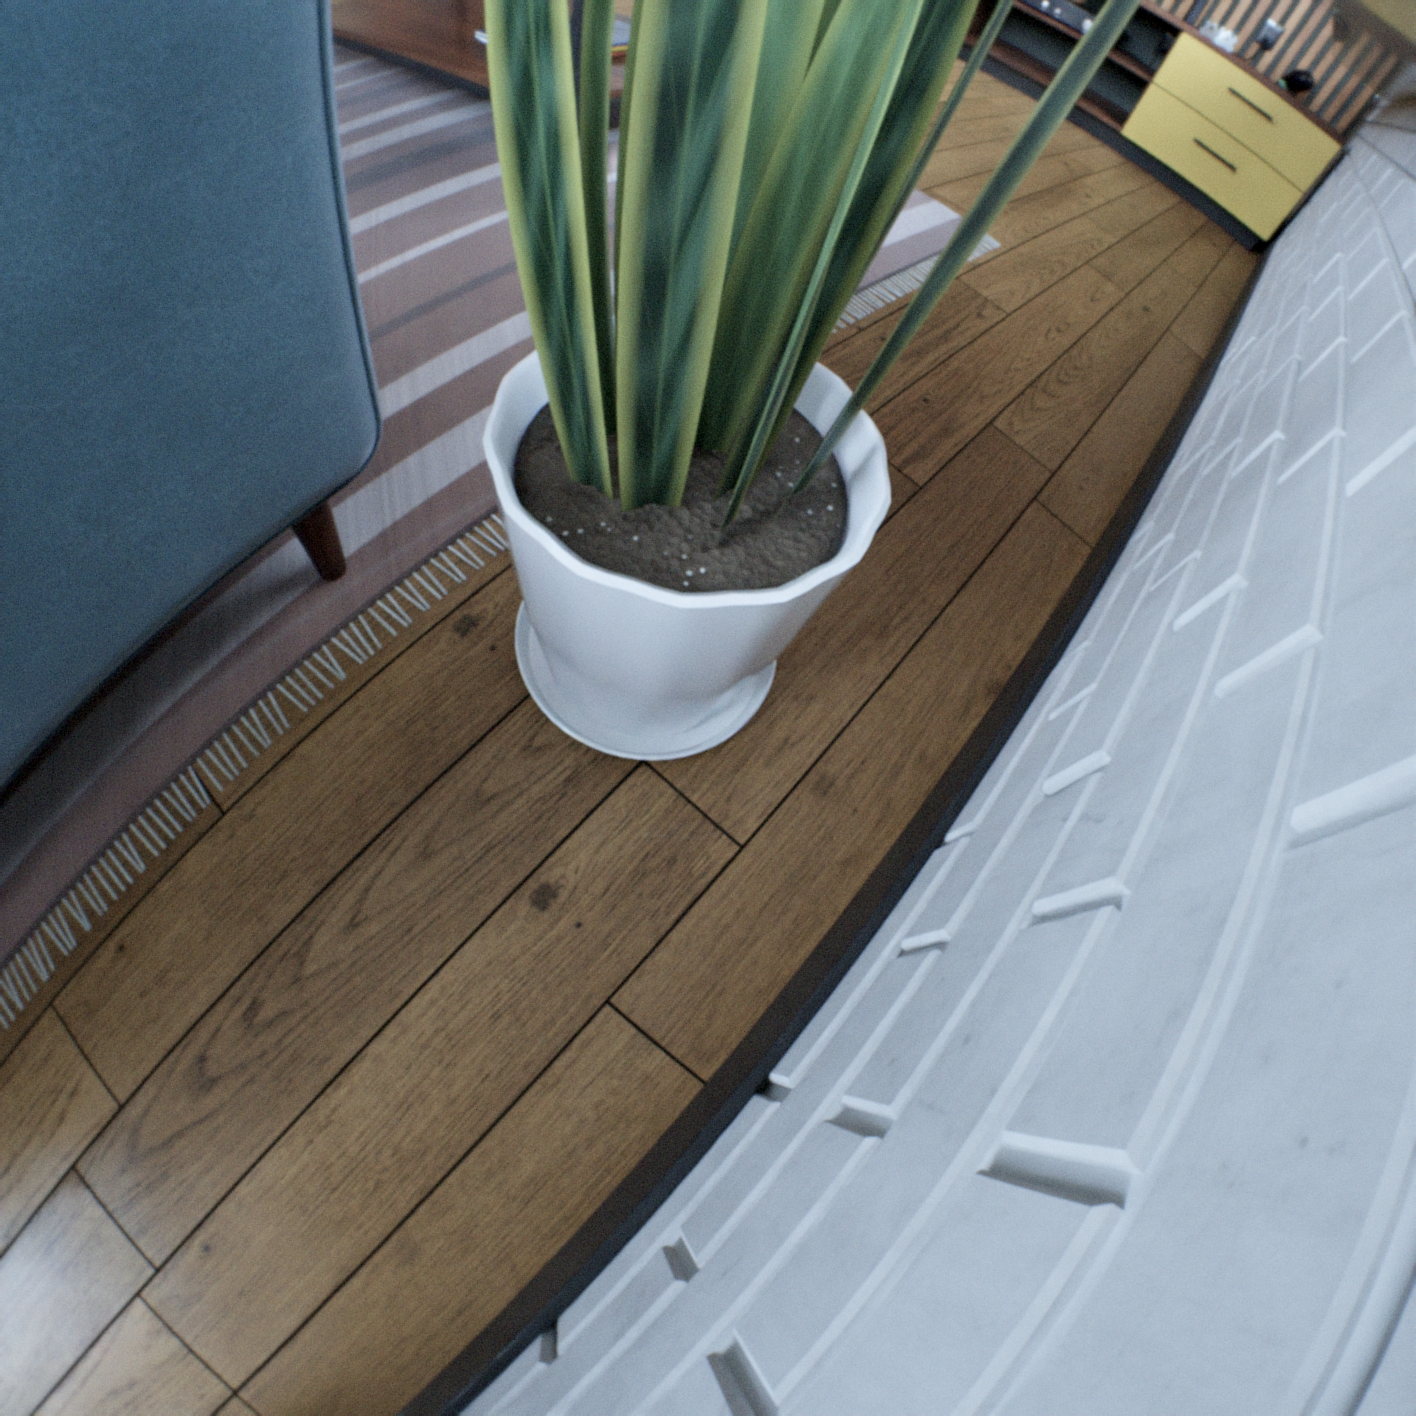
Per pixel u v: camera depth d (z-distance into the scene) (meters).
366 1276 0.392
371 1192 0.423
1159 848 0.250
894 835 0.651
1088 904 0.285
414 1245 0.415
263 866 0.498
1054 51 1.940
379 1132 0.445
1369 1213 0.077
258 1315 0.348
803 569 0.437
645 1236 0.372
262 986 0.462
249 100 0.201
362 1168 0.429
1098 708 0.439
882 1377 0.139
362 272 0.772
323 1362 0.347
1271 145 1.480
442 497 0.666
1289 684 0.237
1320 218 1.110
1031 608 0.807
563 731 0.612
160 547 0.343
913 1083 0.284
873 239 0.282
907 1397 0.126
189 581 0.384
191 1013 0.434
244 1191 0.391
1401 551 0.205
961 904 0.406
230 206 0.238
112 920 0.437
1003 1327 0.126
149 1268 0.331
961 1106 0.231
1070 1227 0.139
